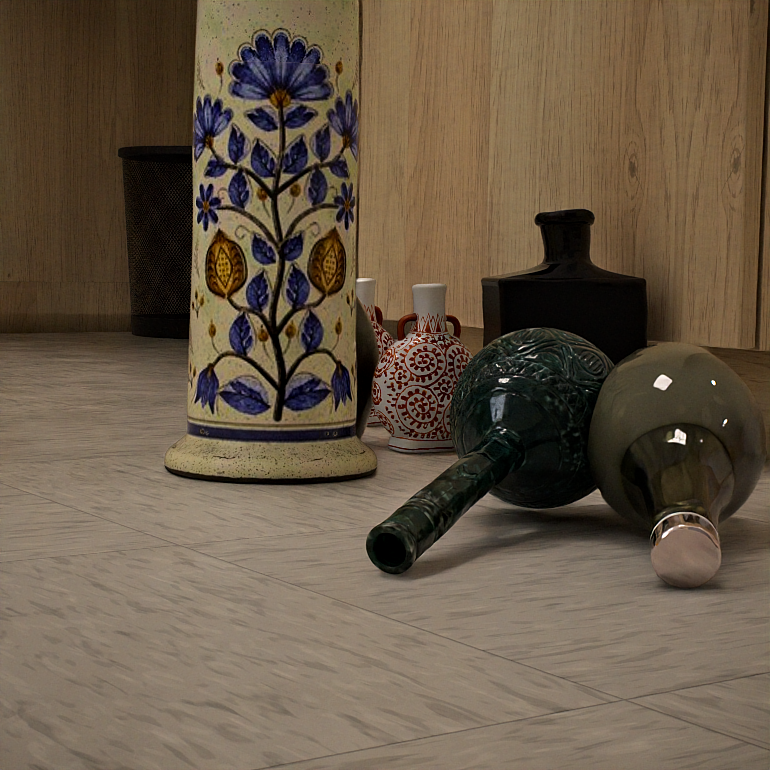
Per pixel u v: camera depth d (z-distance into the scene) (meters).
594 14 1.155
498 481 0.791
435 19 1.311
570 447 0.812
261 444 0.975
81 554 0.737
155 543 0.768
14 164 2.505
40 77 2.518
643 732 0.480
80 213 2.573
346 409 1.003
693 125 1.079
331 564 0.725
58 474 0.991
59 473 0.995
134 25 2.601
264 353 0.972
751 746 0.468
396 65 1.358
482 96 1.264
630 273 1.133
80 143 2.564
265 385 0.973
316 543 0.776
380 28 1.376
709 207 1.069
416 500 0.726
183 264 2.444
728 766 0.449
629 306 1.079
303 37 0.962
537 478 0.819
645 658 0.568
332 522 0.837
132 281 2.634
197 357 0.996
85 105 2.564
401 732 0.475
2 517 0.832
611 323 1.077
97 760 0.443
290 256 0.970
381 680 0.532
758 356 1.137
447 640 0.588
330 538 0.791
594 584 0.693
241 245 0.971
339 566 0.721
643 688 0.528
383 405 1.126
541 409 0.809
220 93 0.970
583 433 0.813
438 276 1.318
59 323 2.568
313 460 0.973
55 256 2.555
